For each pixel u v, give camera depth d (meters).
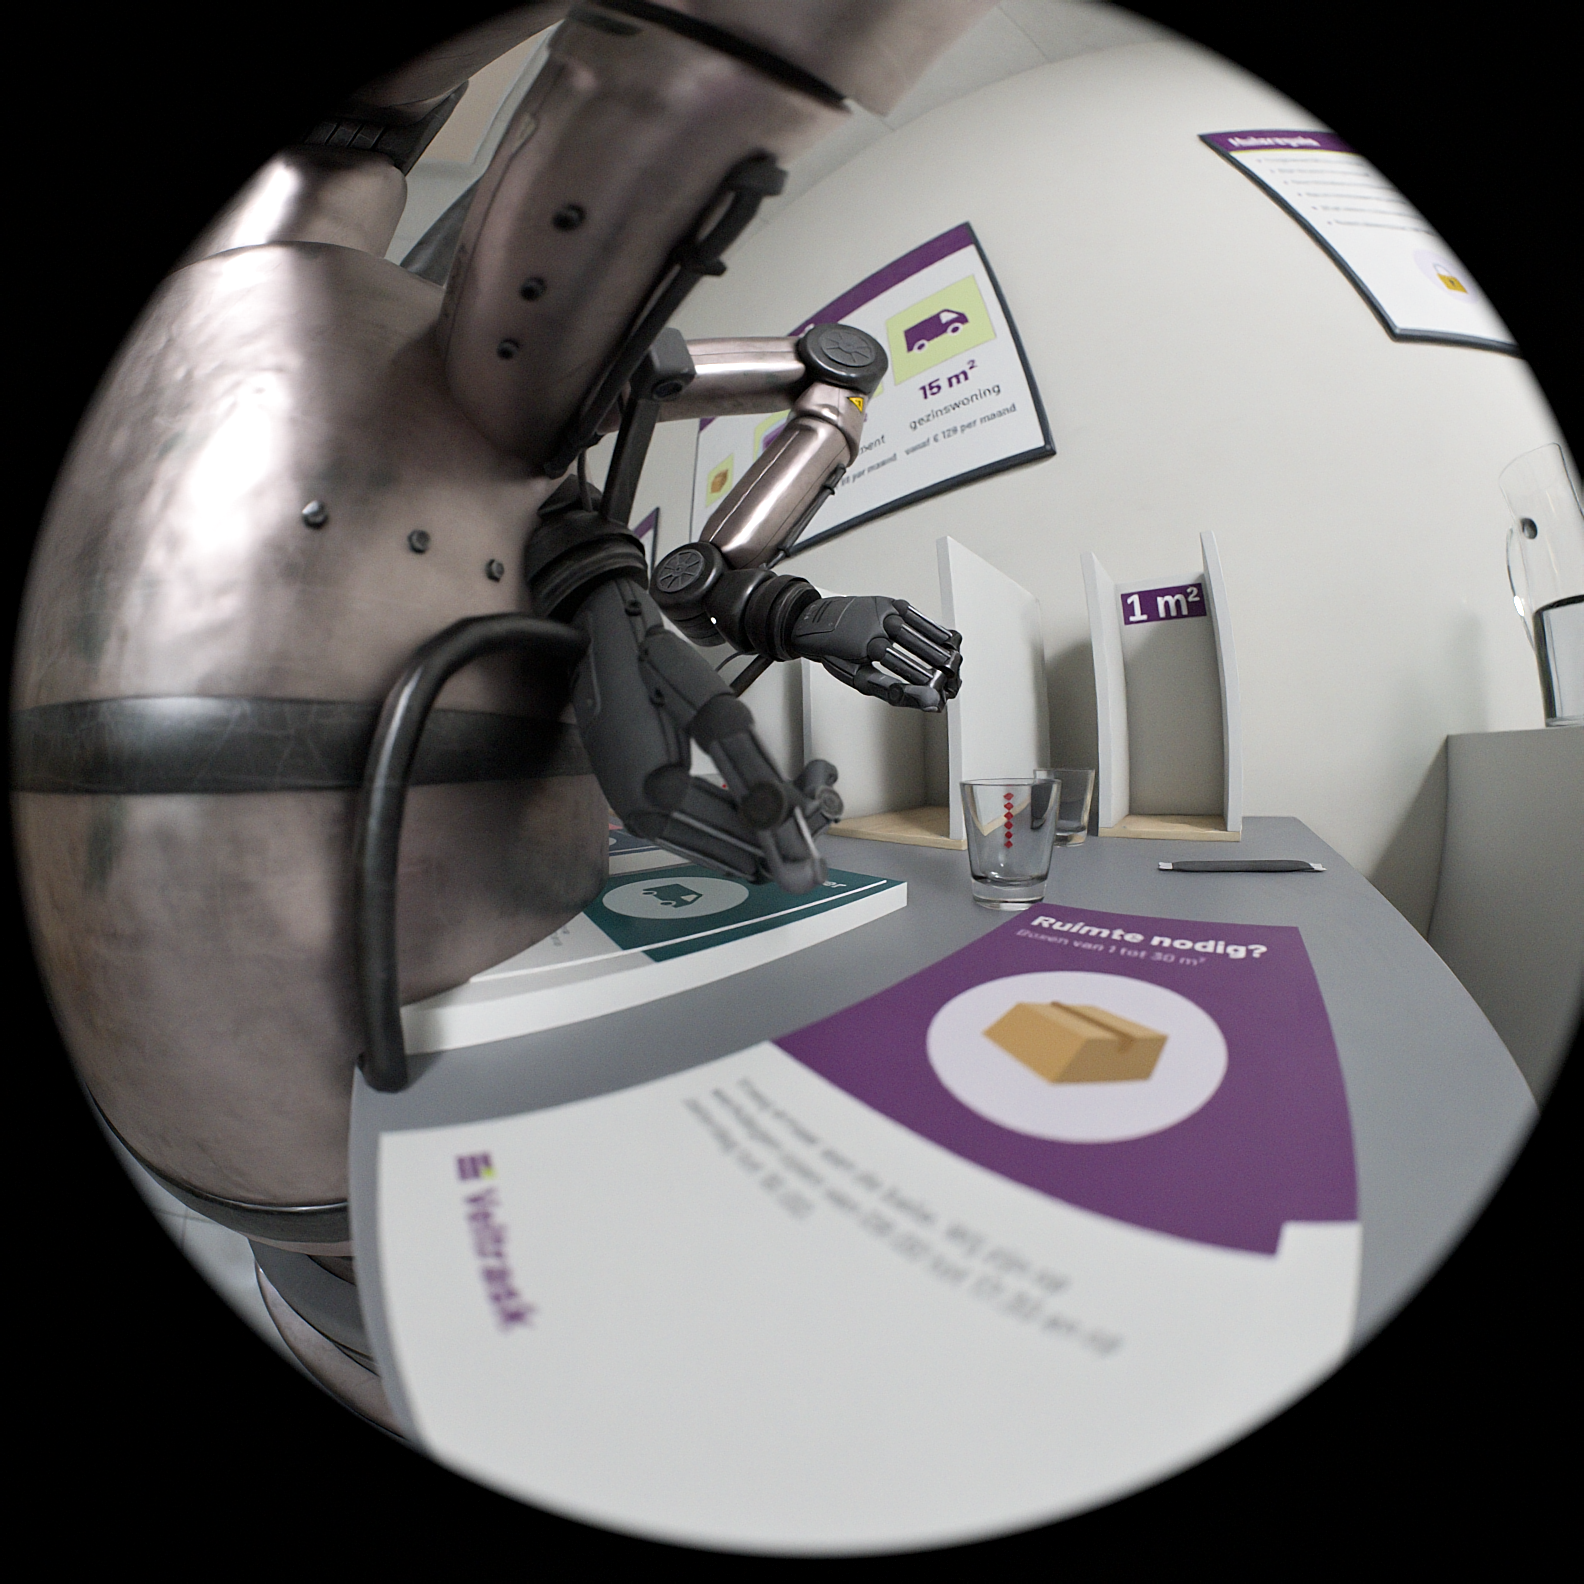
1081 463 0.479
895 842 0.390
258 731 0.051
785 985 0.142
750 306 1.025
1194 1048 0.063
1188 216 0.233
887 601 0.285
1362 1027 0.052
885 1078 0.075
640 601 0.149
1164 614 0.383
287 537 0.054
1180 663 0.375
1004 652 0.410
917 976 0.119
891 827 0.426
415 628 0.090
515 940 0.122
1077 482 0.488
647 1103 0.066
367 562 0.074
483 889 0.111
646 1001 0.126
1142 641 0.403
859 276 0.720
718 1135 0.059
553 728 0.146
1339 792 0.288
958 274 0.539
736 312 1.081
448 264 0.157
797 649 0.326
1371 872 0.251
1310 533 0.288
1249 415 0.306
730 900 0.196
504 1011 0.096
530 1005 0.101
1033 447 0.510
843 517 0.760
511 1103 0.070
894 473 0.678
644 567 0.168
